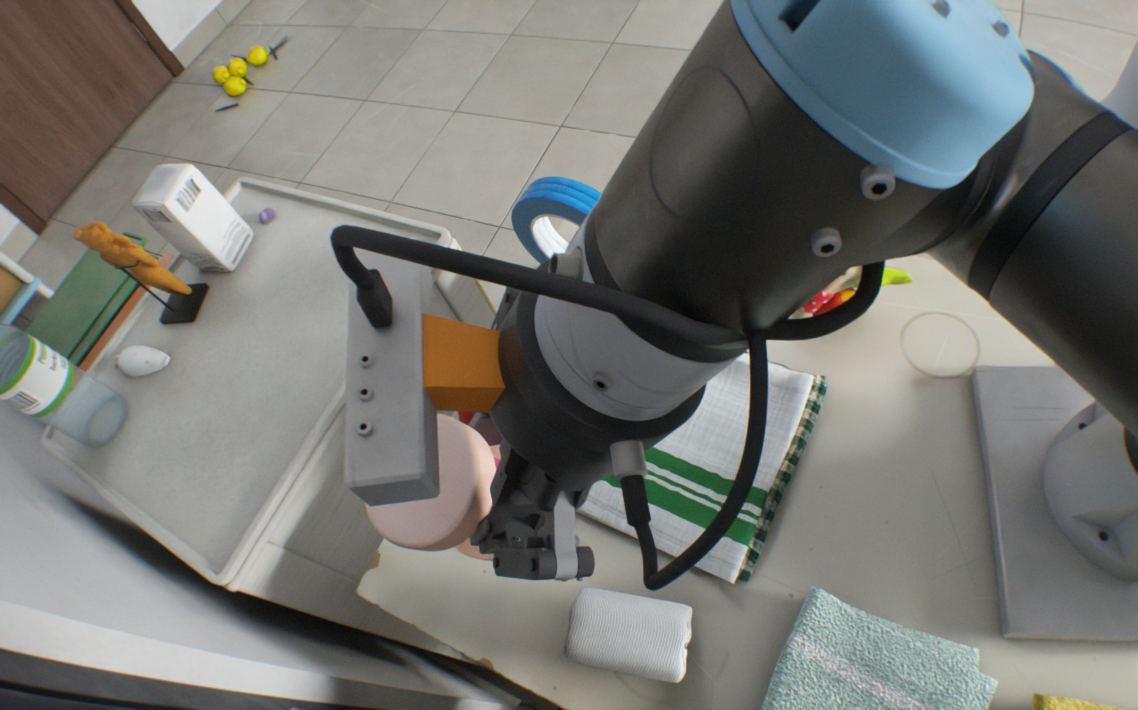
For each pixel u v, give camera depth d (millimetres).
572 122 1925
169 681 411
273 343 665
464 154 1968
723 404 519
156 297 694
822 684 402
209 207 690
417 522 322
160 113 2601
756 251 139
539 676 465
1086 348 153
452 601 507
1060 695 379
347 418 201
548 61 2101
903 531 455
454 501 318
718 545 467
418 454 195
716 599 463
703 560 468
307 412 611
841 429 501
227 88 2436
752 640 444
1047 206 152
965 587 426
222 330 694
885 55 102
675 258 151
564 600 488
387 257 227
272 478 584
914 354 516
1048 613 392
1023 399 463
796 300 156
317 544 643
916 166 114
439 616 504
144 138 2532
